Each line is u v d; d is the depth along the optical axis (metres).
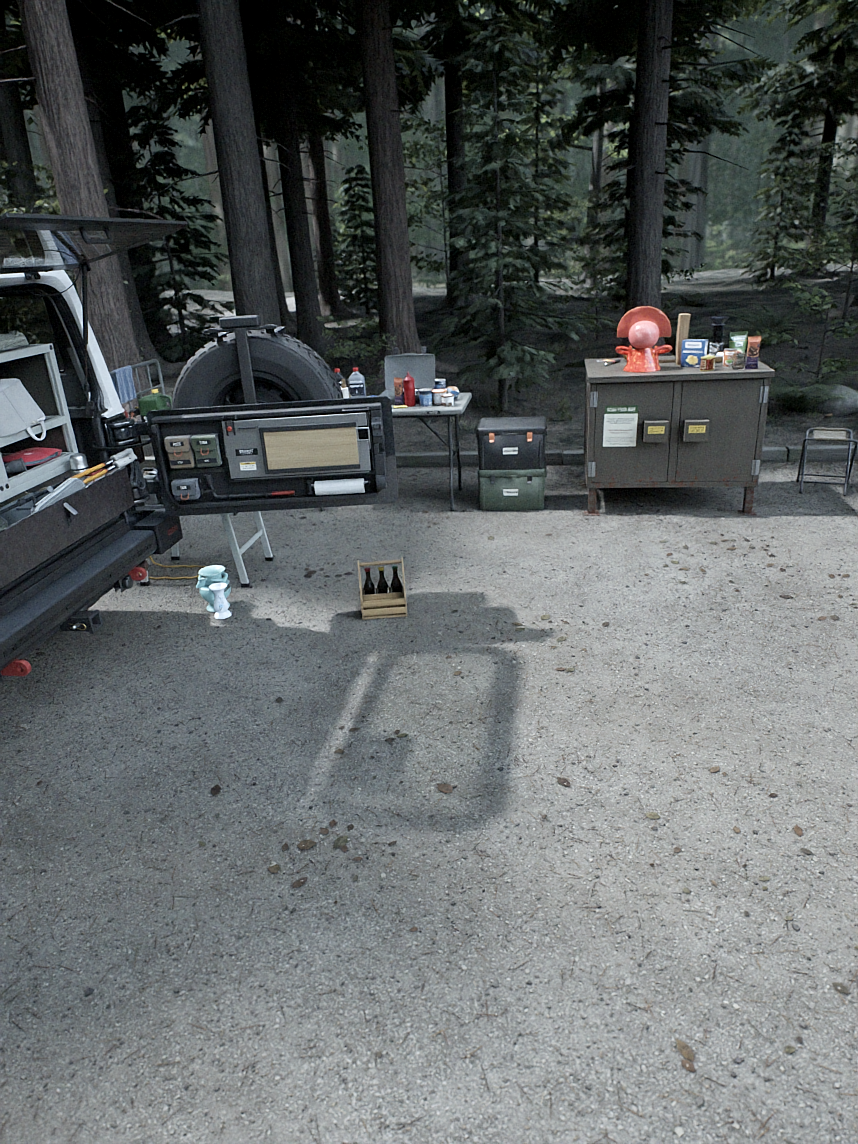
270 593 4.368
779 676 3.242
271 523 5.520
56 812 2.711
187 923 2.220
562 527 5.077
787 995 1.899
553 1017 1.880
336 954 2.090
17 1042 1.908
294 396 3.488
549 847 2.410
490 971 2.013
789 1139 1.600
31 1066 1.848
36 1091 1.791
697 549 4.578
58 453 3.352
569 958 2.034
